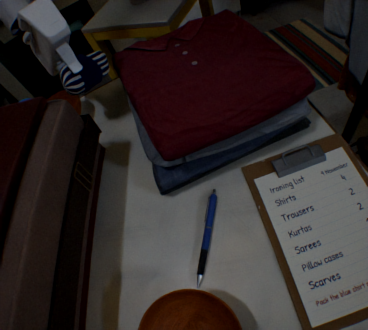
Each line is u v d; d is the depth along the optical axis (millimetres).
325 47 1444
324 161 347
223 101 352
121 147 470
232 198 366
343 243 289
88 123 380
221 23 460
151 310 273
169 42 472
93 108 552
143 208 397
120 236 384
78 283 314
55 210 288
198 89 376
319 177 339
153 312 277
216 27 459
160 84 392
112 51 2061
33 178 277
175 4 653
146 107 359
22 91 1537
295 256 299
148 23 640
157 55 451
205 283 318
